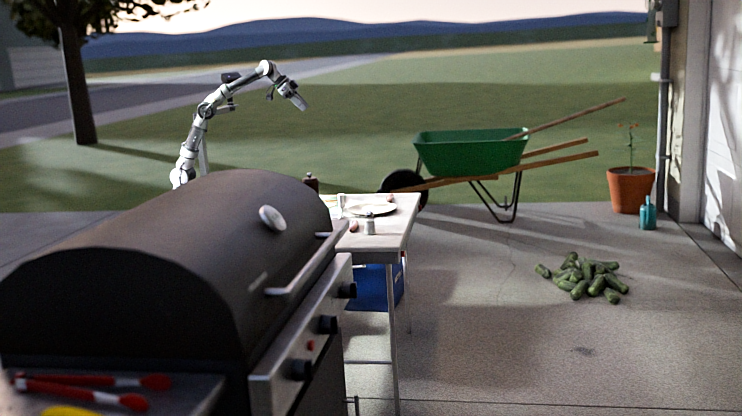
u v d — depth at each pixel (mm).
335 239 1524
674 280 3573
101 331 1134
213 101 2717
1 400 1062
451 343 3013
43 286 1132
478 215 5112
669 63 4625
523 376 2683
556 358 2812
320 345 1412
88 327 1136
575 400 2484
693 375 2603
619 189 4835
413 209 2710
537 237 4473
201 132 2776
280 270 1314
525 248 4263
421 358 2891
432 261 4133
